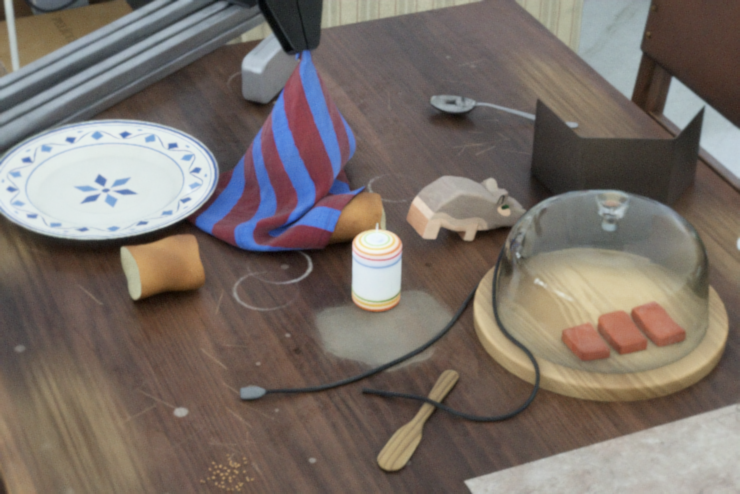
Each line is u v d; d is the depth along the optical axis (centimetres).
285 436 151.9
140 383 158.2
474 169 192.9
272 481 146.7
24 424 152.8
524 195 188.2
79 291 170.9
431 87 209.9
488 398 157.1
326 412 154.9
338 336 165.0
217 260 176.1
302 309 168.8
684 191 189.5
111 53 212.2
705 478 147.8
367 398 156.8
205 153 190.5
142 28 214.5
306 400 156.4
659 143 179.8
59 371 159.5
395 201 186.7
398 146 197.2
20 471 147.3
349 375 159.7
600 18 402.4
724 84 213.3
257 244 177.1
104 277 173.1
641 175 182.2
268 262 175.9
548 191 189.0
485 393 157.7
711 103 216.4
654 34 226.7
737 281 174.3
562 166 184.9
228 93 207.7
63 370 159.7
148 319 166.9
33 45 312.8
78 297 170.0
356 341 164.4
